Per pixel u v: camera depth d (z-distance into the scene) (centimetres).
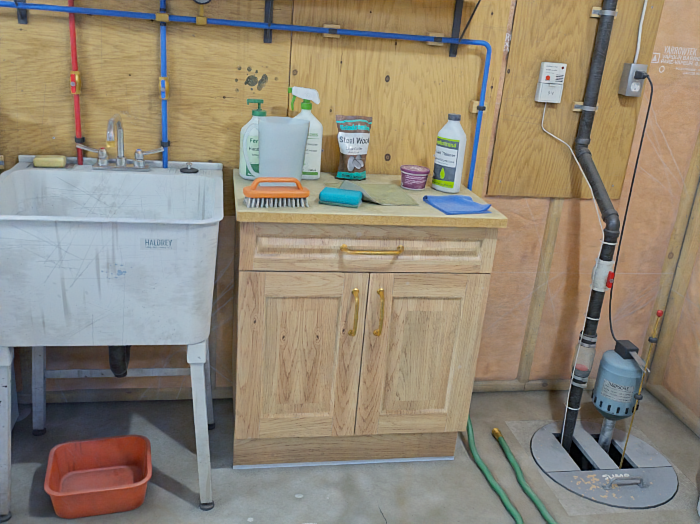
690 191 252.3
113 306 167.2
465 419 212.3
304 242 182.9
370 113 219.9
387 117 221.4
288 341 192.2
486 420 248.8
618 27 224.4
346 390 201.0
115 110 206.0
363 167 213.8
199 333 175.2
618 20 223.6
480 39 217.8
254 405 197.3
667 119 241.6
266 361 193.9
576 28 222.0
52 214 200.4
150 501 194.8
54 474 192.7
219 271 233.2
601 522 201.8
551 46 222.7
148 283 166.3
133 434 207.3
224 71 207.6
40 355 210.3
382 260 188.4
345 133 210.1
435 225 184.6
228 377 245.9
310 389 198.9
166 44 202.0
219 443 223.0
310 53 210.1
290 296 187.5
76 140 204.7
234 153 216.8
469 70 220.7
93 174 199.2
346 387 200.7
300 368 195.9
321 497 202.1
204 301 172.2
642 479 217.8
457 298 197.6
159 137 211.0
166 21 195.3
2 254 157.2
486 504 205.1
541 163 236.6
